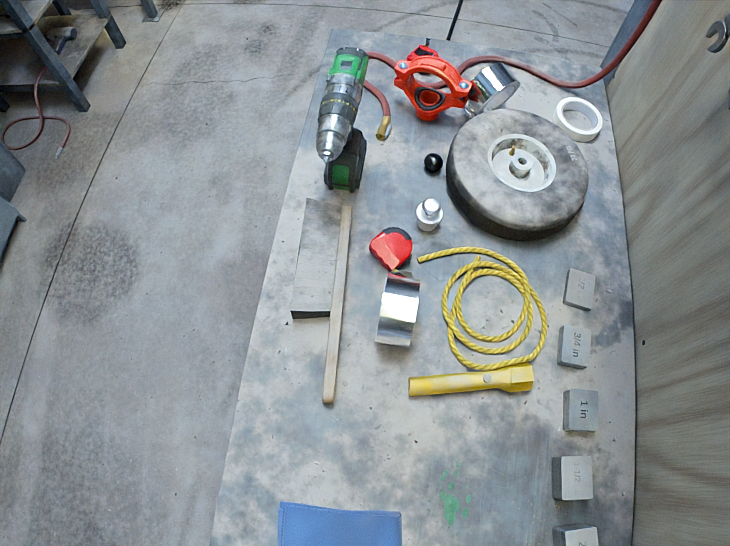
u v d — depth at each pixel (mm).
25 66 1971
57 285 1760
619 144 874
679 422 574
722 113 541
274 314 759
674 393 599
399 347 737
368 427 692
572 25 2296
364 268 787
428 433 687
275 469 670
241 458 676
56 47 1956
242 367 1633
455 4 2345
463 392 709
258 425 695
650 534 581
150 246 1816
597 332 739
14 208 1772
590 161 866
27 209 1904
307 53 2199
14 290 1755
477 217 775
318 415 700
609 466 658
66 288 1755
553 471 654
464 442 681
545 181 781
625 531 620
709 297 549
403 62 818
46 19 2110
